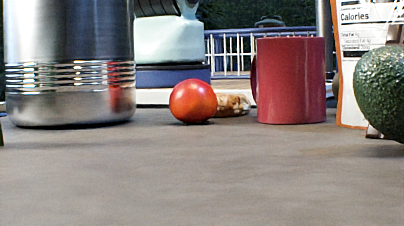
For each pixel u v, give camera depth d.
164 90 1.073
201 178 0.393
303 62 0.675
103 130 0.675
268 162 0.445
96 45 0.690
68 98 0.682
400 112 0.441
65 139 0.604
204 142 0.560
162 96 1.074
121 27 0.717
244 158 0.466
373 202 0.312
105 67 0.698
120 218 0.297
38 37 0.677
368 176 0.380
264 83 0.693
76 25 0.678
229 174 0.404
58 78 0.679
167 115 0.833
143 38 1.132
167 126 0.699
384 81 0.440
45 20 0.674
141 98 1.093
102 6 0.692
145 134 0.630
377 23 0.597
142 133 0.639
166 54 1.109
